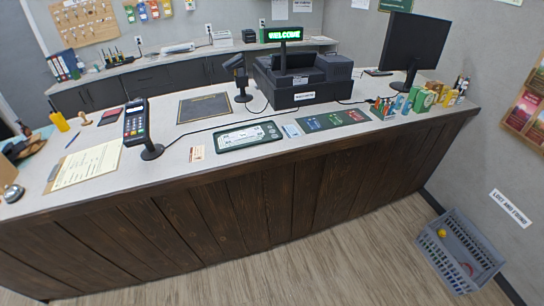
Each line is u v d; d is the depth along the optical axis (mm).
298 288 1155
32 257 619
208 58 1894
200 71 1948
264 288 1154
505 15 743
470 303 988
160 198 687
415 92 889
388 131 813
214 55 1896
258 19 2193
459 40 1038
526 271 859
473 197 1196
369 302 1075
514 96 833
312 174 901
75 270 774
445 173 1394
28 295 775
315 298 1109
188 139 750
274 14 2208
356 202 1265
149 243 828
